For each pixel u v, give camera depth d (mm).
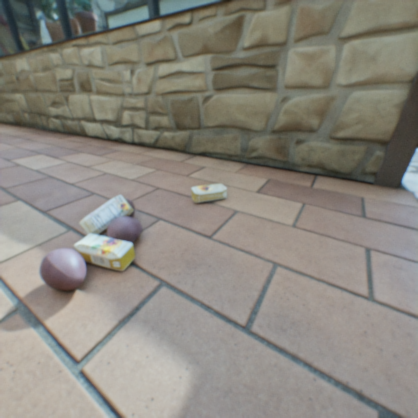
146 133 1275
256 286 342
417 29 573
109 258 352
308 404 211
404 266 383
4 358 247
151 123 1224
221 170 890
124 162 992
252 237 463
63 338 268
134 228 421
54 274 306
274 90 818
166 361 245
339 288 343
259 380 228
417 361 245
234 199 636
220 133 1015
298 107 786
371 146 723
